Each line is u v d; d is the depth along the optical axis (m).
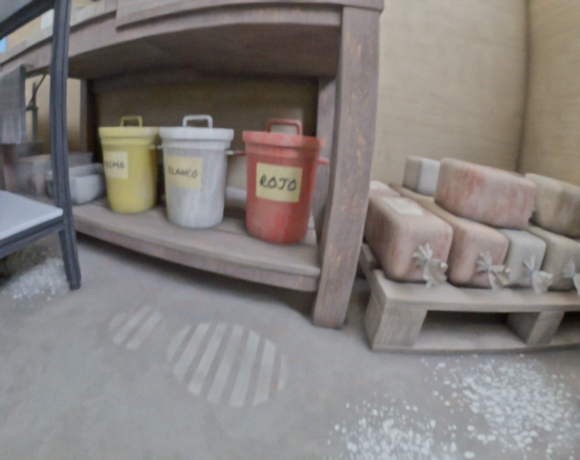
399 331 0.447
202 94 1.308
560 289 0.328
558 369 0.257
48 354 0.390
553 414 0.186
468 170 0.464
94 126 1.555
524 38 0.699
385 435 0.291
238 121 1.279
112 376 0.390
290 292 0.723
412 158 0.820
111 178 0.800
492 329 0.428
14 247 0.412
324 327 0.569
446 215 0.522
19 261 0.673
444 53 0.894
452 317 0.538
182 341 0.512
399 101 1.020
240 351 0.499
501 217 0.437
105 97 1.506
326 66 0.884
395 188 0.896
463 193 0.478
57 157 0.529
